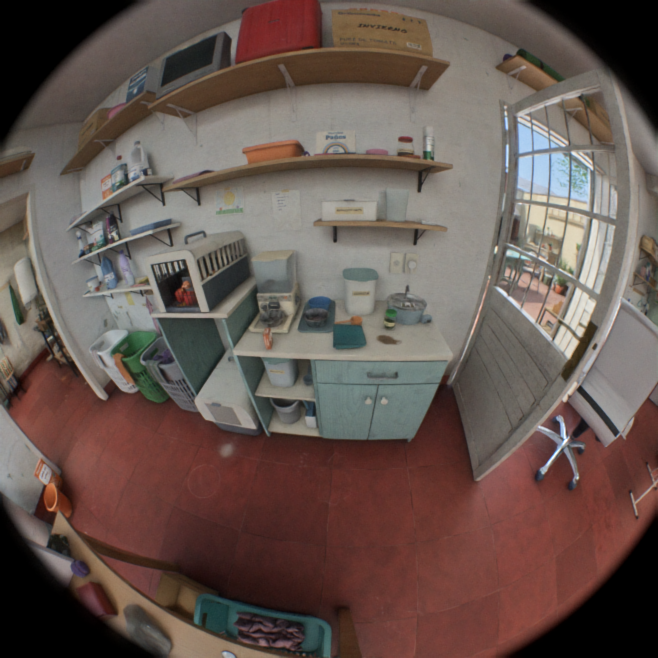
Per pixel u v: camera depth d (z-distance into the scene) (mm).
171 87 401
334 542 718
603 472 463
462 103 607
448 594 364
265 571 557
